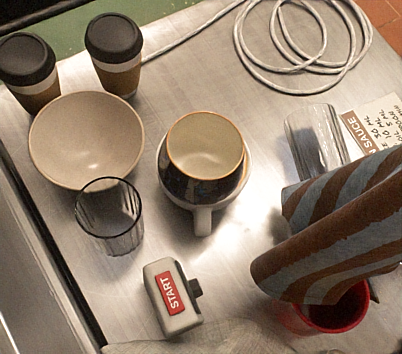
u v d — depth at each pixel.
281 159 0.593
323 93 0.634
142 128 0.525
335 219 0.322
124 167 0.543
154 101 0.609
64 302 0.471
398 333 0.526
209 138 0.500
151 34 0.647
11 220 0.448
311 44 0.662
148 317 0.511
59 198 0.552
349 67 0.640
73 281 0.678
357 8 0.682
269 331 0.512
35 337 0.283
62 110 0.544
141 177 0.569
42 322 0.327
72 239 0.536
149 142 0.587
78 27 0.961
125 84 0.562
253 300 0.527
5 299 0.266
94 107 0.555
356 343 0.518
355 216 0.305
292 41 0.653
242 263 0.541
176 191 0.450
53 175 0.520
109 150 0.568
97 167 0.561
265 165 0.588
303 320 0.424
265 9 0.678
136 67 0.543
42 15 0.982
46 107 0.526
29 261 0.421
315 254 0.354
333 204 0.414
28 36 0.501
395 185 0.273
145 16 0.984
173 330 0.437
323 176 0.441
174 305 0.440
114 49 0.506
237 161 0.487
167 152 0.428
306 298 0.433
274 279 0.406
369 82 0.646
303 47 0.659
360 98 0.635
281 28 0.668
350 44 0.667
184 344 0.483
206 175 0.493
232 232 0.553
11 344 0.240
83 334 0.462
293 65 0.646
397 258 0.351
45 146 0.536
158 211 0.556
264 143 0.599
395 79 0.651
